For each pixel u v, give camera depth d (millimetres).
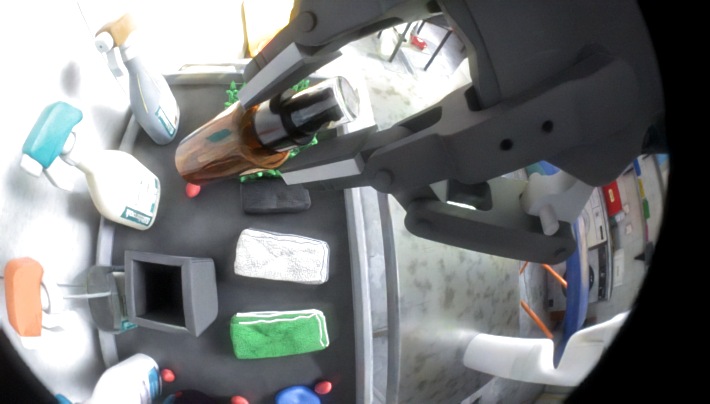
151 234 257
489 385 483
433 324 272
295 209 306
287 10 1311
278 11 1313
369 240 1106
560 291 733
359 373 191
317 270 265
